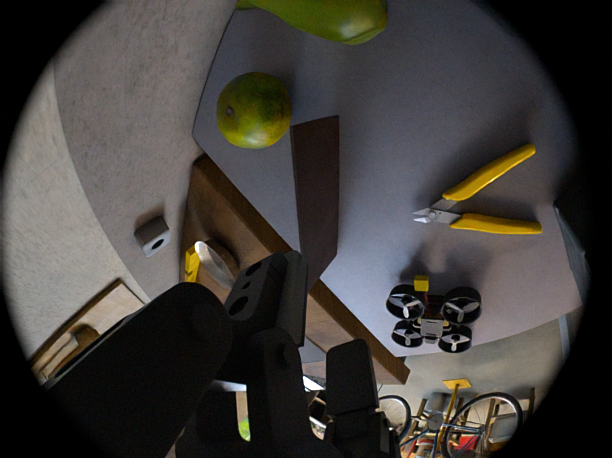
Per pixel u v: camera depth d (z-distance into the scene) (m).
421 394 2.017
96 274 0.369
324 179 0.193
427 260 0.206
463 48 0.087
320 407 3.043
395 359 0.434
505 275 0.152
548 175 0.088
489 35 0.066
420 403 2.175
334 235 0.253
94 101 0.130
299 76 0.178
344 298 0.321
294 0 0.088
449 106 0.123
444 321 0.216
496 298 0.168
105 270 0.398
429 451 1.040
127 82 0.149
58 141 0.120
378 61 0.134
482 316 0.189
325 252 0.244
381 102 0.154
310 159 0.164
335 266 0.294
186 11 0.123
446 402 1.820
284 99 0.173
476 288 0.181
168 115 0.246
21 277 0.137
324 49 0.150
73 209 0.204
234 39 0.183
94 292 0.406
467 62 0.093
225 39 0.188
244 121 0.170
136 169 0.277
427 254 0.203
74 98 0.105
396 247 0.222
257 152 0.264
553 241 0.102
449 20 0.079
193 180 0.436
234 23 0.169
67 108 0.105
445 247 0.186
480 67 0.088
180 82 0.212
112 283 0.474
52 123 0.099
